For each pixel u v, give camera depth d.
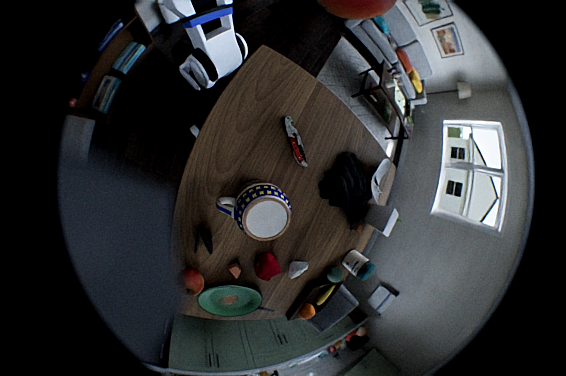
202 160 0.193
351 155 0.330
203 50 0.194
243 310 0.268
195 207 0.199
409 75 1.195
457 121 1.021
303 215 0.305
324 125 0.285
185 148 0.709
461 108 0.906
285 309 0.368
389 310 1.059
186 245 0.196
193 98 0.543
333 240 0.376
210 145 0.194
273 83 0.217
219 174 0.211
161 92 0.511
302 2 0.687
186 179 0.184
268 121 0.231
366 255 1.932
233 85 0.186
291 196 0.282
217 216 0.220
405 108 1.129
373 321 1.116
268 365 0.388
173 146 0.662
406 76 1.142
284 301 0.351
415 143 1.797
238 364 0.318
